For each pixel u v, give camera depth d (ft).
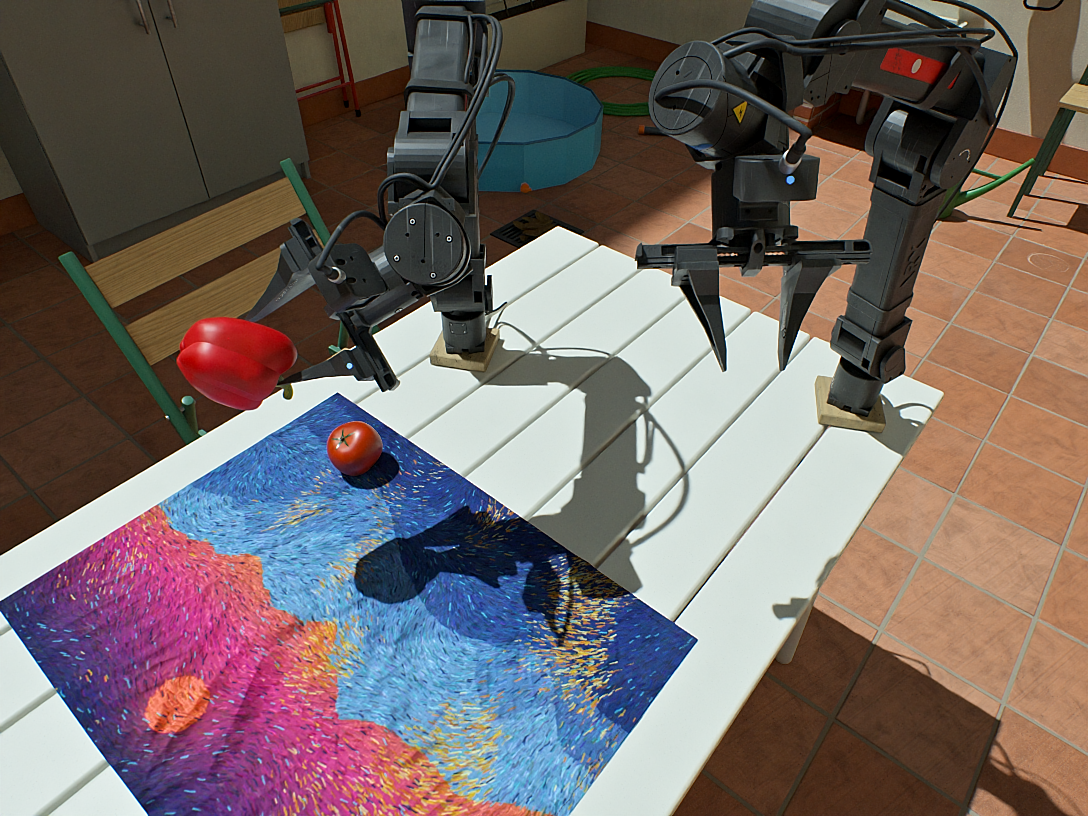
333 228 8.988
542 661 2.345
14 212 8.684
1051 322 7.857
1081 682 4.861
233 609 2.459
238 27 8.254
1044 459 6.358
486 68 2.011
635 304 3.814
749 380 3.386
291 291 2.198
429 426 3.122
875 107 11.659
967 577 5.446
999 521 5.843
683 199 9.734
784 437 3.117
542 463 2.979
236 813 2.002
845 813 4.240
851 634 5.082
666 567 2.622
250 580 2.543
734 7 12.297
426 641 2.388
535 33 12.755
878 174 2.403
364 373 2.145
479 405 3.225
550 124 11.410
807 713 4.669
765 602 2.525
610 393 3.300
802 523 2.781
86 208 7.872
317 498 2.817
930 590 5.360
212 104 8.418
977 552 5.615
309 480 2.882
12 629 2.394
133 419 6.484
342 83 11.178
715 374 3.413
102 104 7.541
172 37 7.770
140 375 3.829
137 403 6.635
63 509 5.736
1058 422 6.706
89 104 7.449
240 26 8.266
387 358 3.449
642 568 2.617
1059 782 4.389
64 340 7.285
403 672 2.307
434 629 2.421
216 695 2.242
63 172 7.545
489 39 11.987
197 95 8.242
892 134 2.290
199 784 2.055
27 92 6.998
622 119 11.680
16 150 7.956
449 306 3.131
